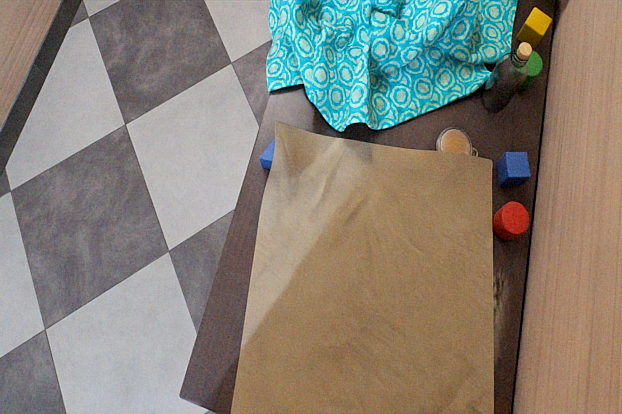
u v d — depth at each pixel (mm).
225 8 1607
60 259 1361
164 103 1504
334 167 569
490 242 536
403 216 549
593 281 404
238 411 491
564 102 555
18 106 1448
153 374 1263
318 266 534
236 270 535
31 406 1245
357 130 584
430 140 578
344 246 540
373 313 517
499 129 581
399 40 565
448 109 590
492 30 614
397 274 529
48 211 1405
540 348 476
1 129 1404
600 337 376
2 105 1393
